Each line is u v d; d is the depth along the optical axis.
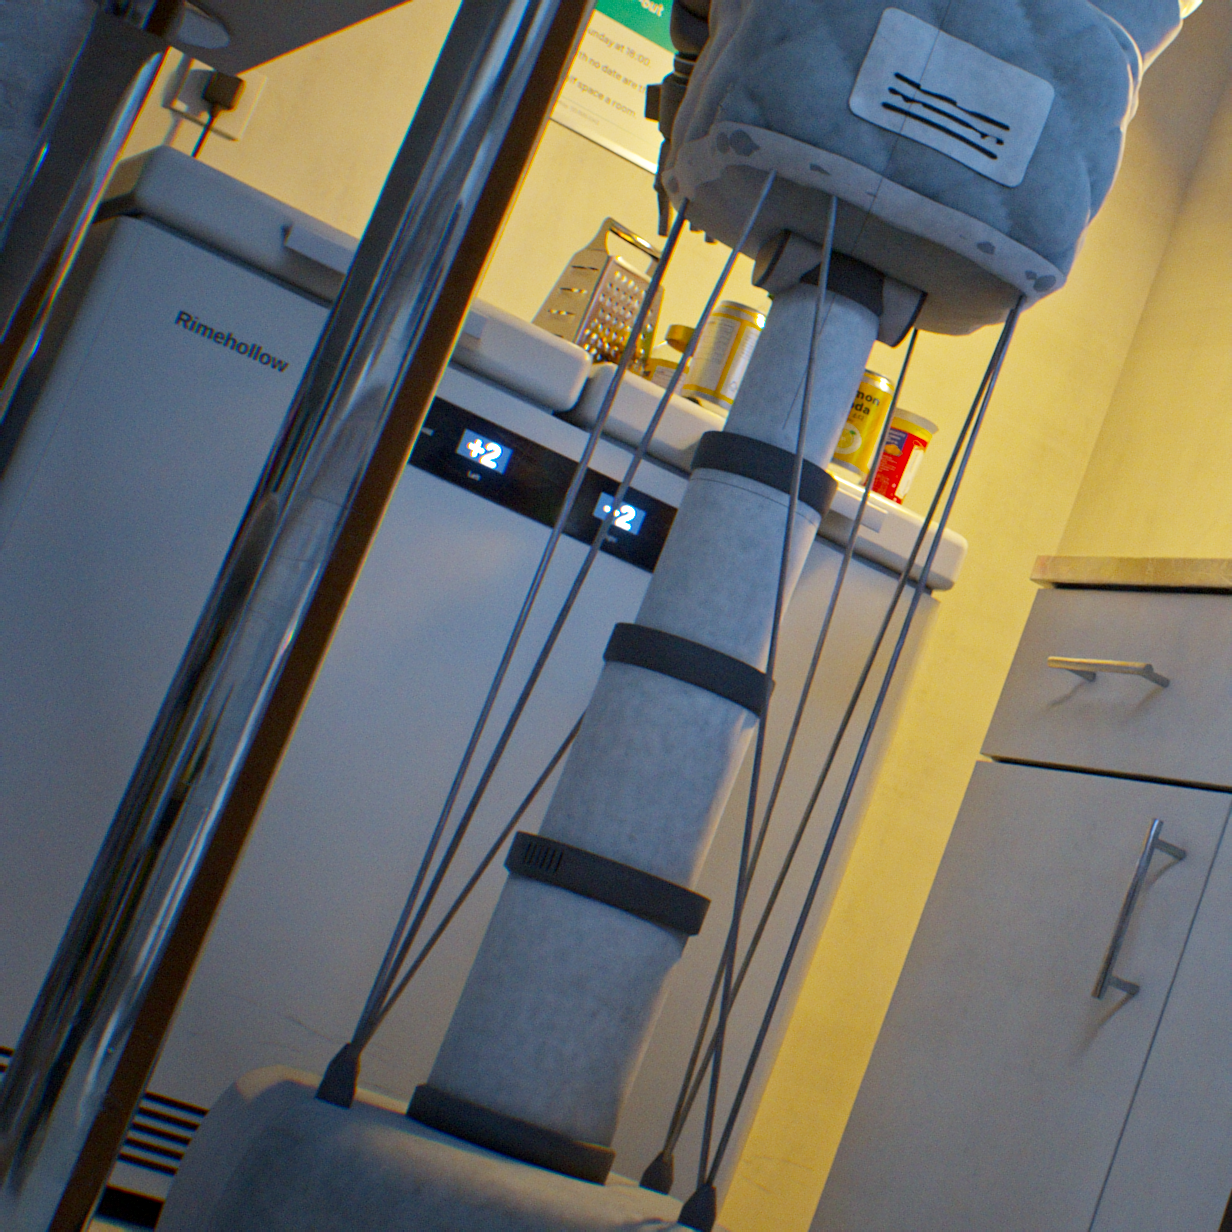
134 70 1.437
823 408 2.466
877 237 2.422
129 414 2.512
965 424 2.526
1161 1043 2.479
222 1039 2.558
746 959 2.533
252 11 1.420
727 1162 2.839
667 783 2.362
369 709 2.634
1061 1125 2.545
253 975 2.574
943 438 3.796
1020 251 2.429
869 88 2.373
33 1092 0.830
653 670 2.378
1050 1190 2.519
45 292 1.415
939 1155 2.677
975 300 2.494
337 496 0.875
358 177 3.350
